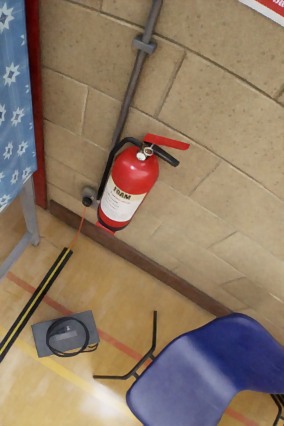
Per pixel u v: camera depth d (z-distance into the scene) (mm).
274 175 615
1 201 835
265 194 684
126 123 775
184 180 841
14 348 1477
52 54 683
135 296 1589
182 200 930
